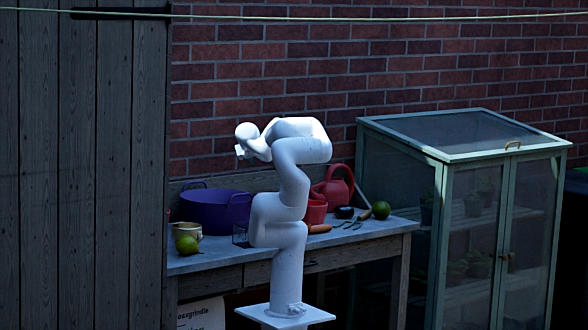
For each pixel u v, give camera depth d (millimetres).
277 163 3089
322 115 4390
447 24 4798
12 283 2827
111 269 3026
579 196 4862
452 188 4181
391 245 4048
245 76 4088
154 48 2991
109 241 3005
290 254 3238
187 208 3776
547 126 5439
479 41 4966
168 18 2992
